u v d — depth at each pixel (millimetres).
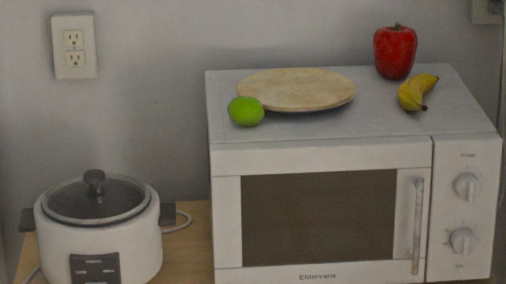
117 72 1942
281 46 1942
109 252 1644
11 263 2092
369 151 1602
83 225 1634
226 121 1686
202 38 1926
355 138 1620
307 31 1933
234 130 1652
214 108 1738
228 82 1849
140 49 1926
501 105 1891
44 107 1960
